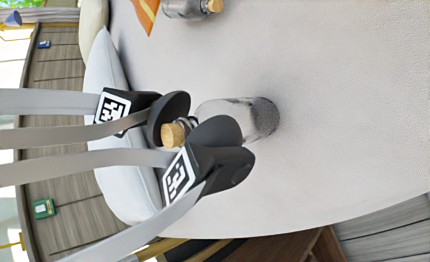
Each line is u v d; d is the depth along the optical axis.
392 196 0.083
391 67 0.074
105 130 0.068
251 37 0.156
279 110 0.148
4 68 0.656
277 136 0.154
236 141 0.086
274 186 0.163
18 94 0.051
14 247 0.364
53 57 0.786
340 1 0.088
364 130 0.095
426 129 0.062
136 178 0.303
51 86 0.704
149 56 0.340
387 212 0.397
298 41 0.122
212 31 0.194
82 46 0.660
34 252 0.340
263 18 0.141
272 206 0.167
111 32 0.637
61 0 1.104
